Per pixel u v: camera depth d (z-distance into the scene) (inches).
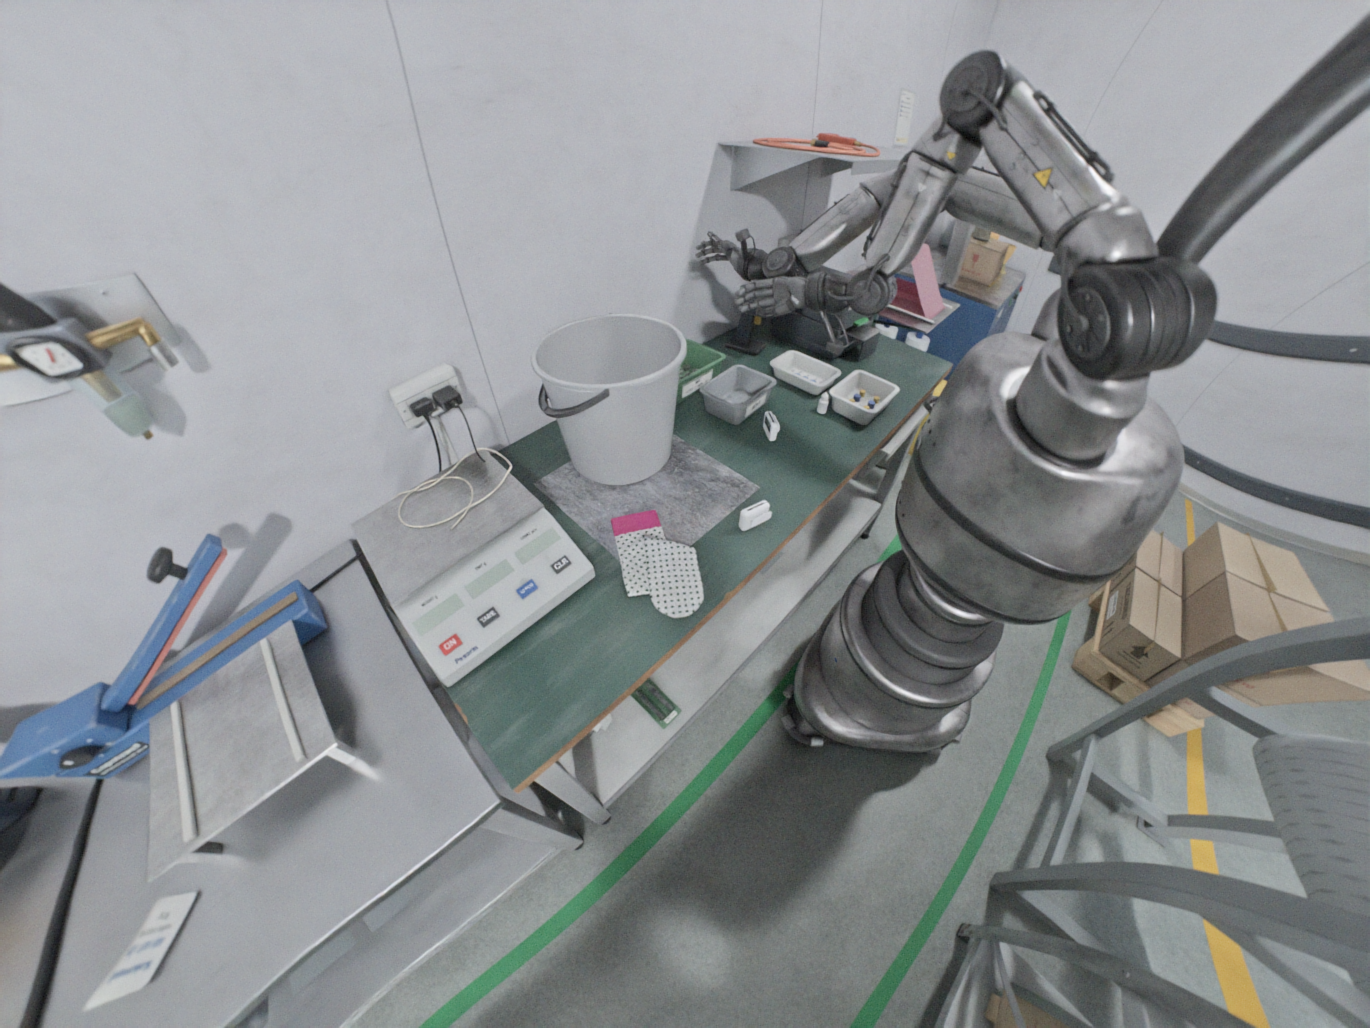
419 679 24.04
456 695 23.44
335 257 22.08
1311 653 21.46
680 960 34.67
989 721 48.86
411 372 29.37
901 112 54.09
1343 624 20.65
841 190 54.50
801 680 44.97
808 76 38.85
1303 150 10.76
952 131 16.58
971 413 21.19
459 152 23.61
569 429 31.08
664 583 27.90
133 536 19.79
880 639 35.91
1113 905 32.50
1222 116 49.00
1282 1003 29.13
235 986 13.29
